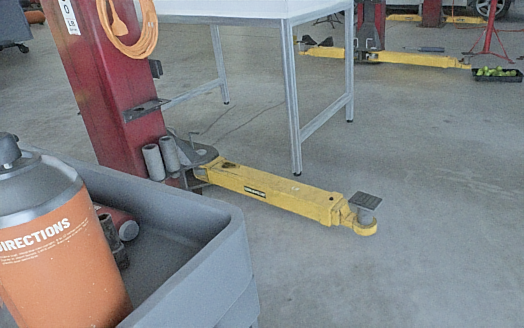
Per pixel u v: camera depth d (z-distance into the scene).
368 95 3.077
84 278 0.245
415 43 4.888
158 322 0.268
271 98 3.077
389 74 3.616
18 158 0.220
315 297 1.249
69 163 0.459
